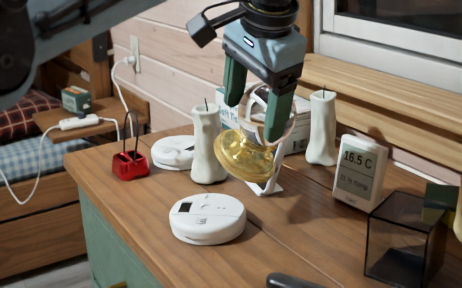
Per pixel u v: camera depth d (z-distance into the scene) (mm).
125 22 1983
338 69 1088
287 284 617
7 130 2171
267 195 867
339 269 673
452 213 741
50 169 2176
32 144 2201
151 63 1845
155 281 762
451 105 863
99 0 402
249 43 641
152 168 974
